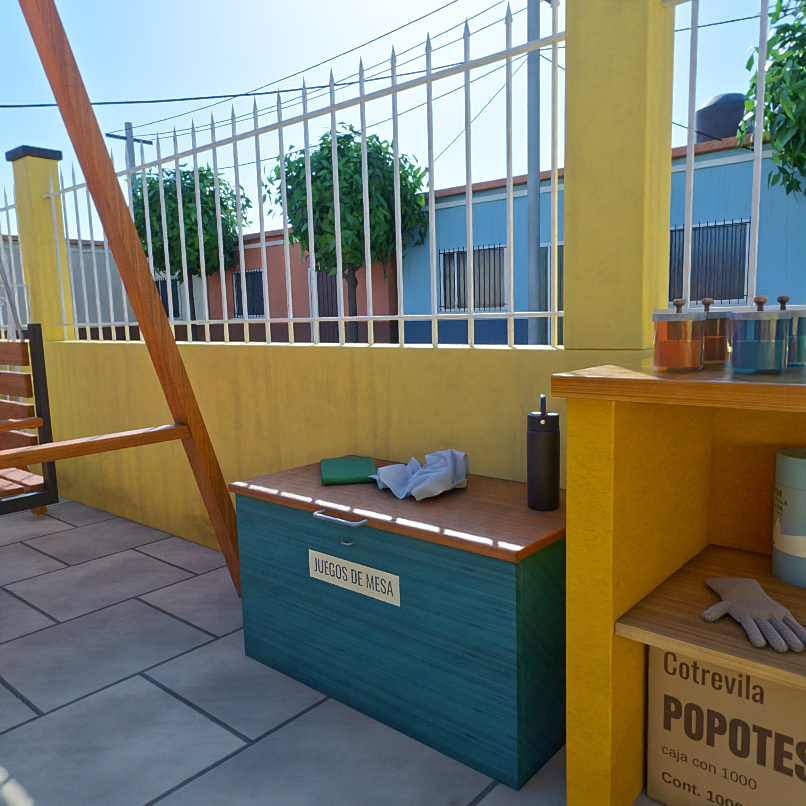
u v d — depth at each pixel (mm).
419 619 1501
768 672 948
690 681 1138
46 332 3697
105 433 3381
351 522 1532
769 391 870
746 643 1011
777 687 1051
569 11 1597
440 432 2000
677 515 1278
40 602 2386
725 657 984
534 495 1558
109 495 3433
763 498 1358
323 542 1682
